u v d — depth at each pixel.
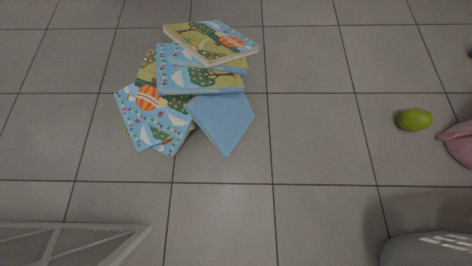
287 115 0.490
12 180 0.456
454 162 0.438
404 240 0.362
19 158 0.472
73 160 0.467
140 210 0.423
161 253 0.394
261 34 0.582
